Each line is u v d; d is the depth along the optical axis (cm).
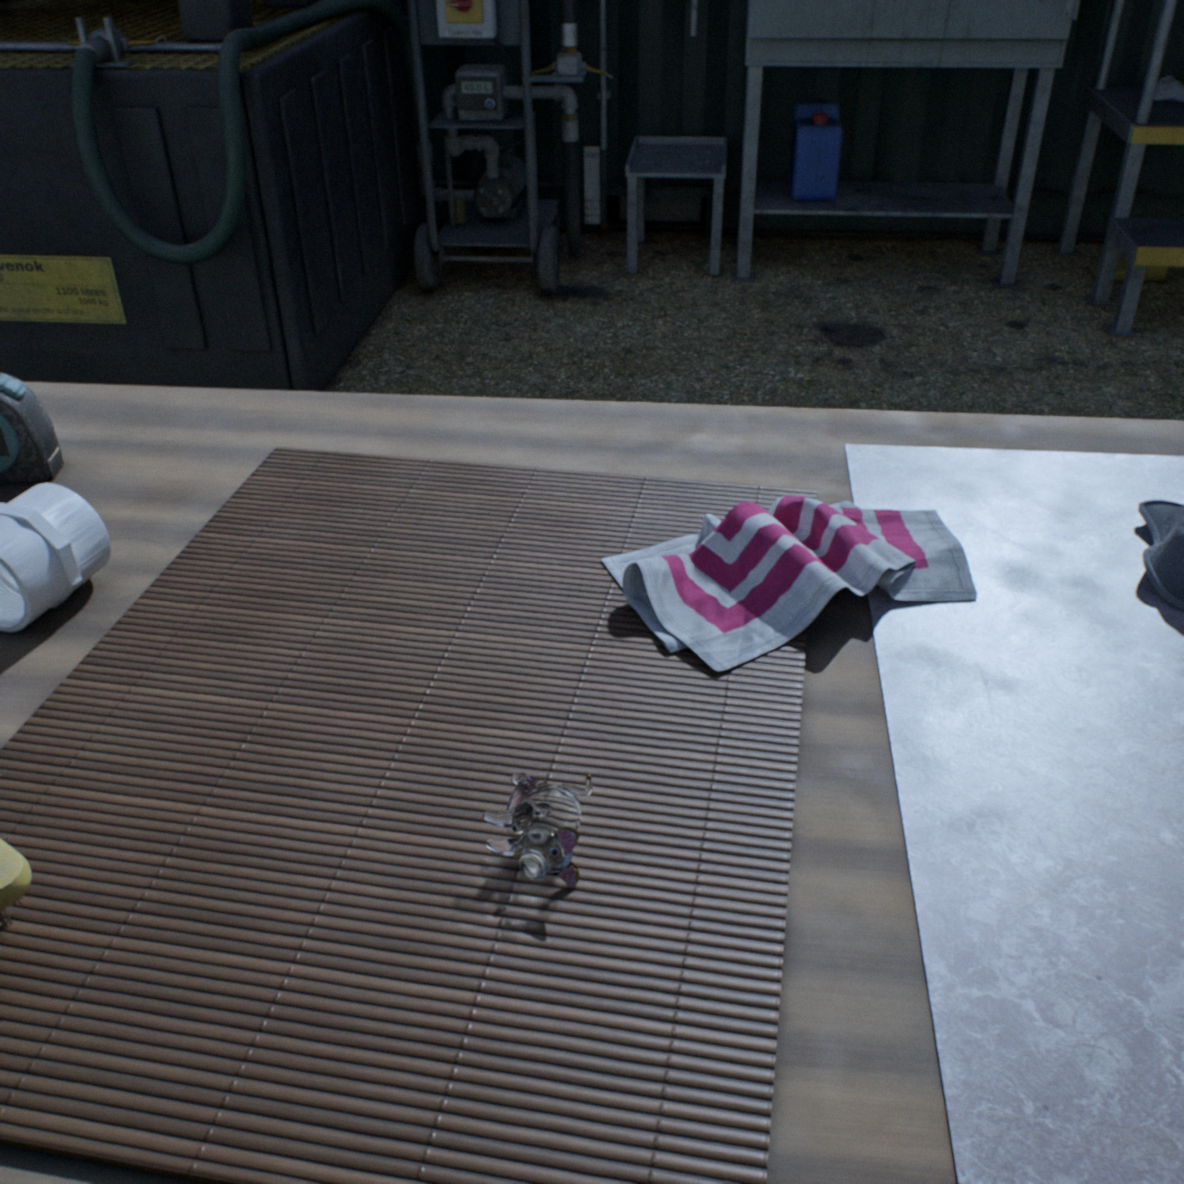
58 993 43.1
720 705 56.3
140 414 85.2
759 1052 40.7
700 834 49.3
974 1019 42.1
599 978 43.4
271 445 80.8
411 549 68.5
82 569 63.8
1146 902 46.5
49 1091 39.8
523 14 311.5
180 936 45.2
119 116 254.3
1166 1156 37.8
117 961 44.3
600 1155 37.7
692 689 57.4
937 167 387.4
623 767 52.8
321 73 283.8
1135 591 64.5
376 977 43.5
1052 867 48.0
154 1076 40.3
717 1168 37.3
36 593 60.9
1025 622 62.3
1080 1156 37.8
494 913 46.0
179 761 53.5
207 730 55.3
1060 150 379.4
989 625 62.1
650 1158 37.6
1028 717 55.9
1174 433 80.6
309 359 288.0
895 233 398.9
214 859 48.5
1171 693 57.2
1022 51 321.9
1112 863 48.2
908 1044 41.4
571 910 46.1
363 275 328.0
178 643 61.1
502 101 333.1
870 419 83.0
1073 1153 37.9
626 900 46.4
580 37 374.9
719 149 378.1
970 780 52.3
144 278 275.8
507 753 53.7
